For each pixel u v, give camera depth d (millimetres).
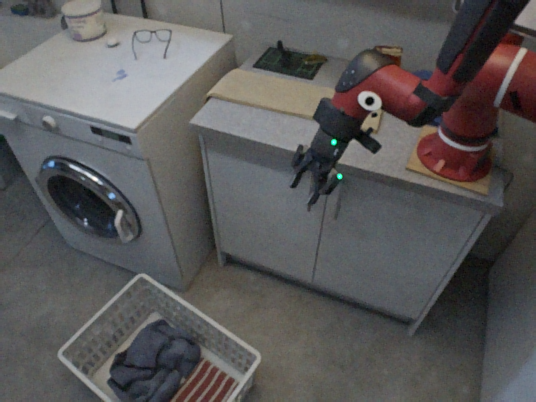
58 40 1501
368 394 1540
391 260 1397
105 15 1659
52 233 2060
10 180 2326
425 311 1534
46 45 1474
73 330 1698
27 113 1275
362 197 1236
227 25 1629
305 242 1519
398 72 740
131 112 1169
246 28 1606
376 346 1675
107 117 1150
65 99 1214
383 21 1384
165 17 1714
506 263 1689
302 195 1336
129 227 1474
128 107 1186
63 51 1436
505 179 1630
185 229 1626
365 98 756
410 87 729
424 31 1353
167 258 1636
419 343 1685
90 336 1682
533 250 1444
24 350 1623
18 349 1624
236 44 1676
